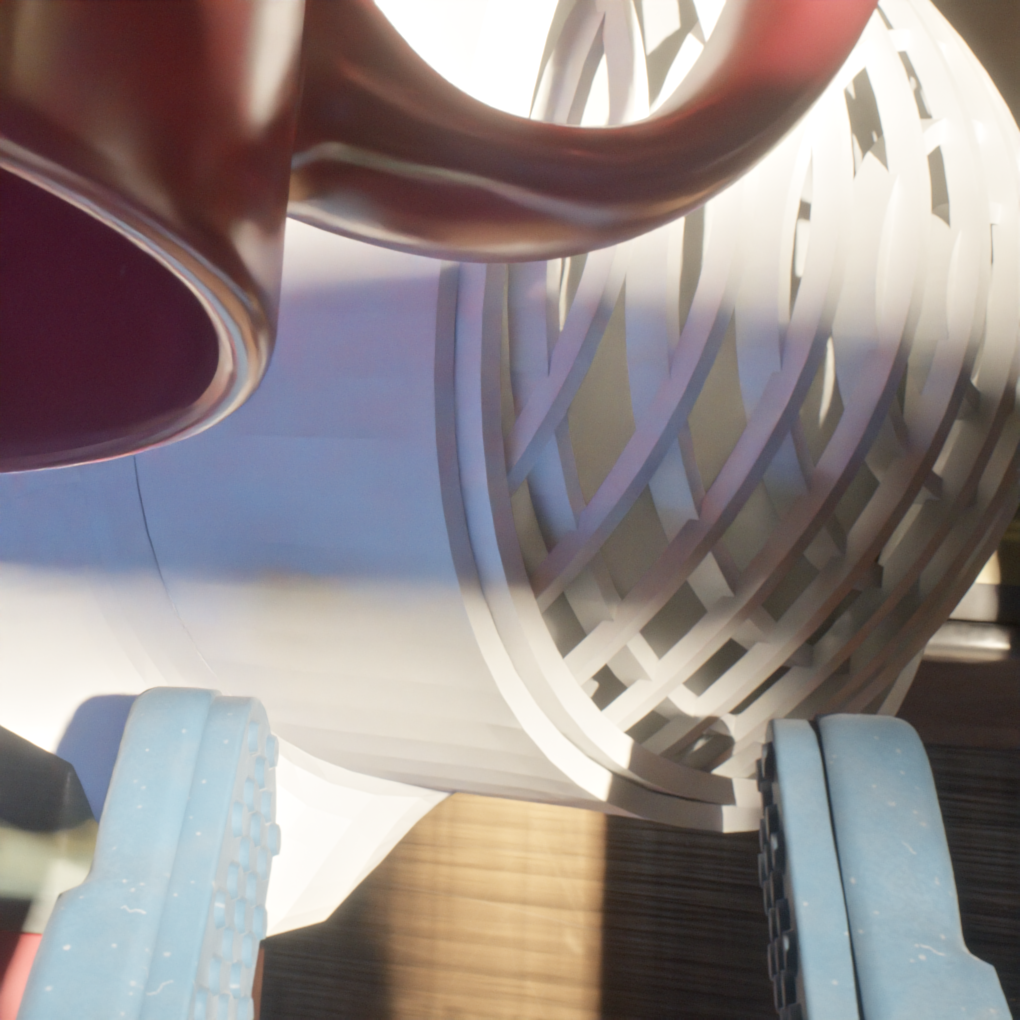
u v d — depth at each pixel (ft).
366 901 1.451
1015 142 0.568
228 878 0.448
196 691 0.488
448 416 0.484
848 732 0.437
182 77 0.220
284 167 0.264
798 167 0.504
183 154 0.220
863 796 0.420
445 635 0.499
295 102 0.278
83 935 0.424
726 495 0.497
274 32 0.252
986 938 1.306
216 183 0.228
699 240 0.600
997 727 1.109
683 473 0.497
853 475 0.505
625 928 1.383
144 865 0.439
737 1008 1.343
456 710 0.519
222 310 0.244
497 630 0.498
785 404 0.492
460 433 0.485
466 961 1.413
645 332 0.495
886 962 0.384
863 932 0.392
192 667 0.585
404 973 1.426
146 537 0.562
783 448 0.503
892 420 0.509
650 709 0.530
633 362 0.499
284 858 0.645
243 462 0.527
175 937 0.422
